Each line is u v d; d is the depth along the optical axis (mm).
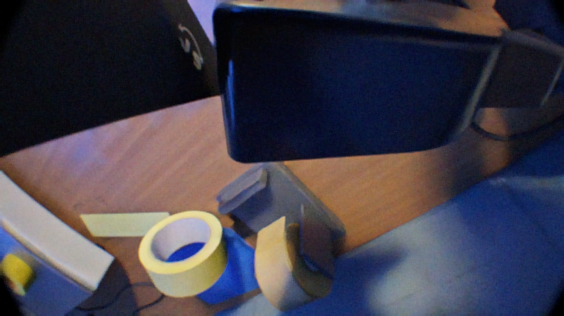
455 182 345
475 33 52
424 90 54
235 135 54
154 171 354
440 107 57
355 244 412
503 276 253
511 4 58
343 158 332
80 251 395
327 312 375
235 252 429
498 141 311
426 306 289
